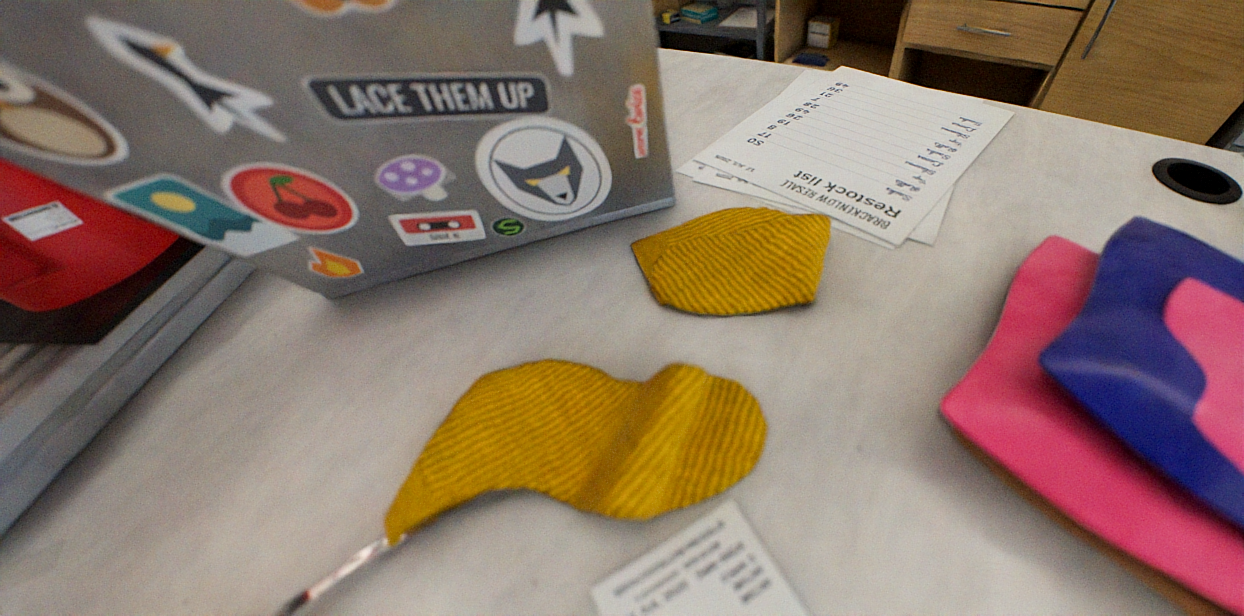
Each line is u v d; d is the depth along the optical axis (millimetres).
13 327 247
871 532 188
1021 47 1208
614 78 209
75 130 146
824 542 187
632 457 183
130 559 199
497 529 199
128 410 257
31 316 253
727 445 211
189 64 140
